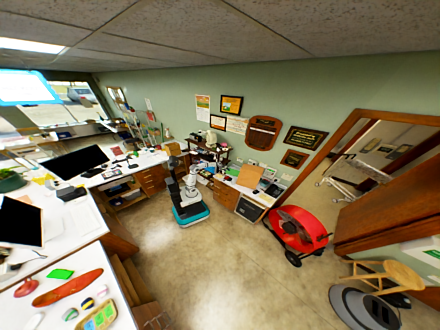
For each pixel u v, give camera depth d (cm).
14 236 80.4
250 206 176.7
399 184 152.3
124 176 186.7
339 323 122.0
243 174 154.1
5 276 80.1
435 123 73.3
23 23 51.5
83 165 162.8
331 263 163.7
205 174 243.0
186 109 209.9
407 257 121.0
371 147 239.2
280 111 122.3
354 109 90.0
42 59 154.6
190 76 167.9
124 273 119.4
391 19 37.8
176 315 122.6
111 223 139.2
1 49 105.2
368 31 46.1
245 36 55.8
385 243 125.2
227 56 96.9
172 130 279.2
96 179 167.3
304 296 136.9
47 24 51.6
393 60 71.6
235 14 38.2
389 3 31.0
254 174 147.6
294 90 106.8
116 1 34.7
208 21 43.8
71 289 79.7
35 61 177.9
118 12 40.4
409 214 115.8
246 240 184.3
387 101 80.3
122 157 217.6
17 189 145.9
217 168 198.9
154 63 148.9
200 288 139.4
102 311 75.8
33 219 100.8
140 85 261.8
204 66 147.3
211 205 235.2
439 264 100.4
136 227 194.9
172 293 135.3
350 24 41.7
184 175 284.6
